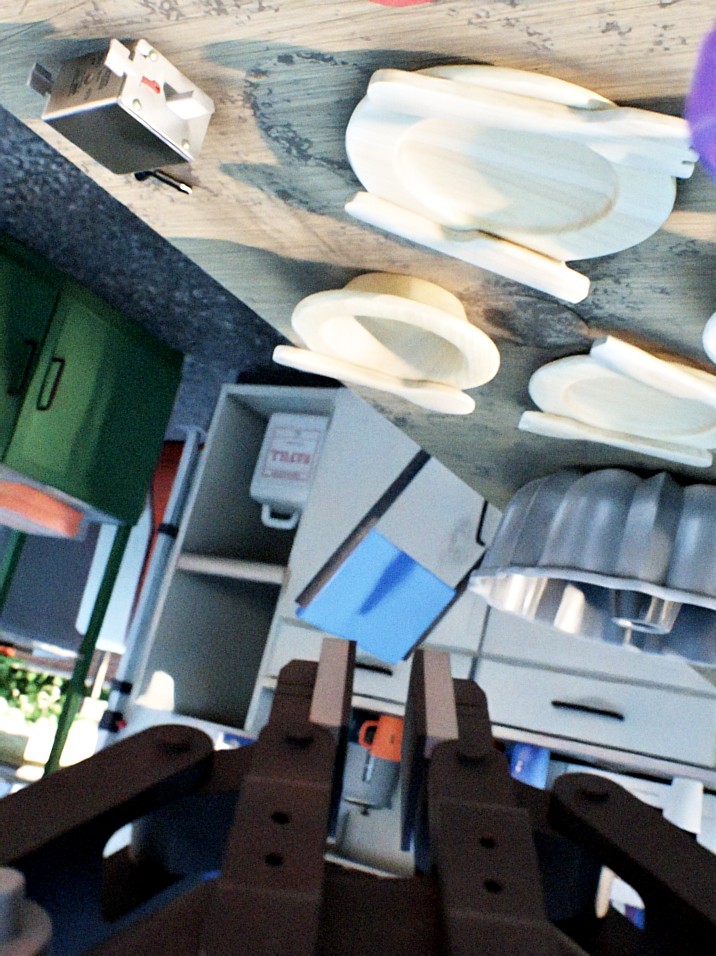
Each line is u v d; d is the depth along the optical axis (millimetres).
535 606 964
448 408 678
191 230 612
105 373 2952
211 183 555
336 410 2958
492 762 176
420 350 656
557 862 169
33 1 446
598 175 456
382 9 399
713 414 667
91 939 157
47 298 2770
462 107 411
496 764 176
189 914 136
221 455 3203
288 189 542
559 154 449
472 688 211
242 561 2973
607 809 167
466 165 474
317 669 211
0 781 2809
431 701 196
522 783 181
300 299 667
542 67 408
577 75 408
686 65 388
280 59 442
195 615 3170
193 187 564
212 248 628
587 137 410
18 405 2725
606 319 593
